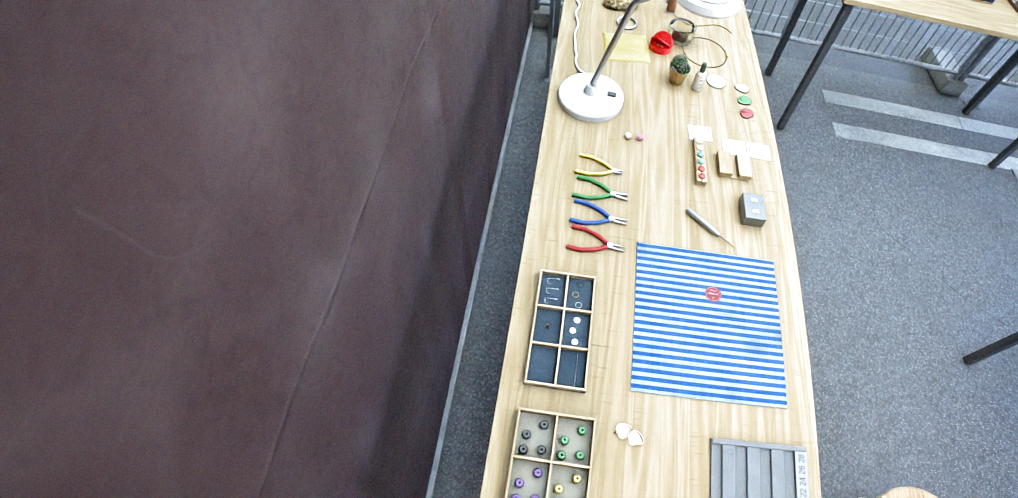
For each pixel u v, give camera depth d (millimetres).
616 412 884
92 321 270
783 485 796
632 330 967
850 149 2257
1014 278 1876
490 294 1865
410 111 867
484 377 1701
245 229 424
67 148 237
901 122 2368
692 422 871
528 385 912
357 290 718
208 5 328
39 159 222
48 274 236
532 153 2222
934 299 1830
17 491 225
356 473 810
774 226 1093
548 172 1171
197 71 331
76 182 247
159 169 311
